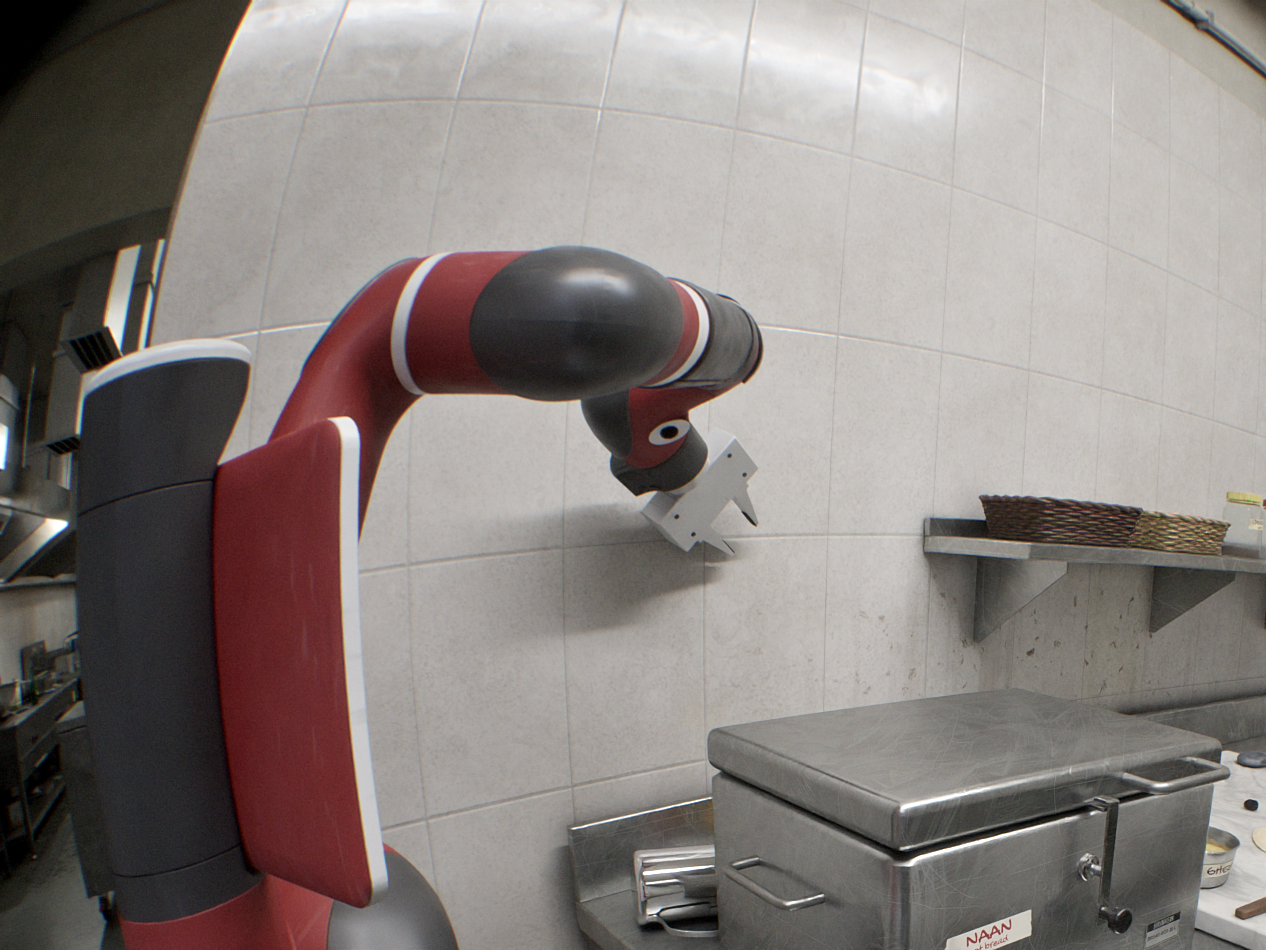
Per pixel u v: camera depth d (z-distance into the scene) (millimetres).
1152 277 1546
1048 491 1540
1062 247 1368
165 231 1257
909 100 1051
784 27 863
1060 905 859
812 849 796
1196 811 972
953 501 1402
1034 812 795
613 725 1125
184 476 210
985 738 901
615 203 852
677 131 855
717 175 924
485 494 901
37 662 4723
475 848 1033
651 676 1142
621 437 840
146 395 182
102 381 168
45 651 4895
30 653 4482
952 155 1146
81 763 2369
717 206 946
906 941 742
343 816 249
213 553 237
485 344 431
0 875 2929
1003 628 1568
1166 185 1484
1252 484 1990
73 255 1001
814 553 1257
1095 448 1588
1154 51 1322
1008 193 1247
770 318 1070
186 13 635
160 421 192
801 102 945
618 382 496
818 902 795
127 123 792
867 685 1402
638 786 1178
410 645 897
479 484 891
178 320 534
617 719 1126
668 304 490
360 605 836
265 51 406
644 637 1117
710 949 1029
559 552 995
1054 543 1339
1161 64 1349
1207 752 954
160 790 238
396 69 558
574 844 1093
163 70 757
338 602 225
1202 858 1010
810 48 907
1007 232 1278
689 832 1212
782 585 1238
